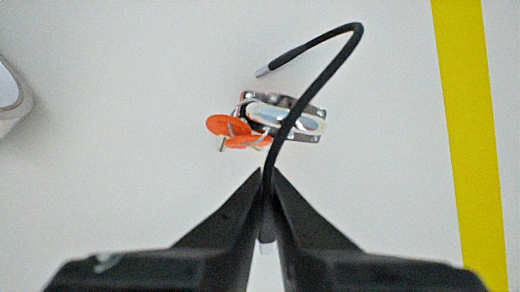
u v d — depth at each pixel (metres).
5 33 0.186
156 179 0.203
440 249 0.218
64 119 0.195
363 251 0.070
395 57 0.197
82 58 0.190
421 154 0.207
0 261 0.207
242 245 0.084
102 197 0.203
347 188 0.209
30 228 0.204
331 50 0.195
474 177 0.211
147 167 0.201
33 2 0.184
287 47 0.194
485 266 0.222
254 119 0.135
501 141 0.208
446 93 0.202
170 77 0.194
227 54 0.193
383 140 0.205
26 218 0.203
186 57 0.192
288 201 0.095
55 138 0.196
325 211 0.211
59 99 0.193
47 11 0.185
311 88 0.104
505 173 0.212
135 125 0.197
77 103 0.194
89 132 0.197
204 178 0.204
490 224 0.217
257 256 0.213
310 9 0.191
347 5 0.191
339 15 0.192
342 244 0.073
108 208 0.204
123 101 0.195
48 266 0.209
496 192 0.213
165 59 0.192
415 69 0.199
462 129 0.206
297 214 0.087
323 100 0.200
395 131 0.204
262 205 0.121
